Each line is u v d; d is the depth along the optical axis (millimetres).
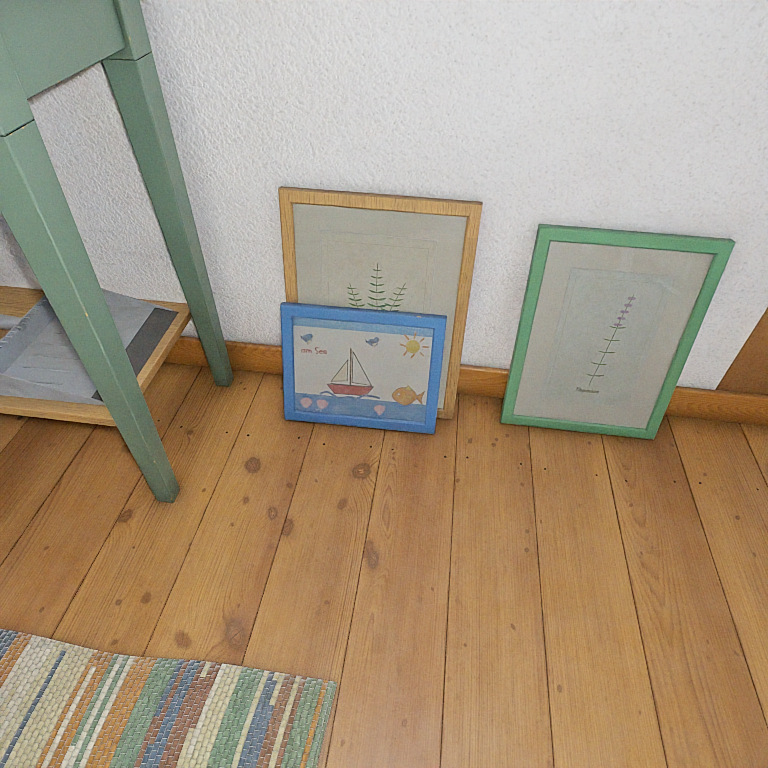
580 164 804
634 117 751
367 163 845
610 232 854
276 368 1166
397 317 960
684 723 716
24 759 668
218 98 806
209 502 946
